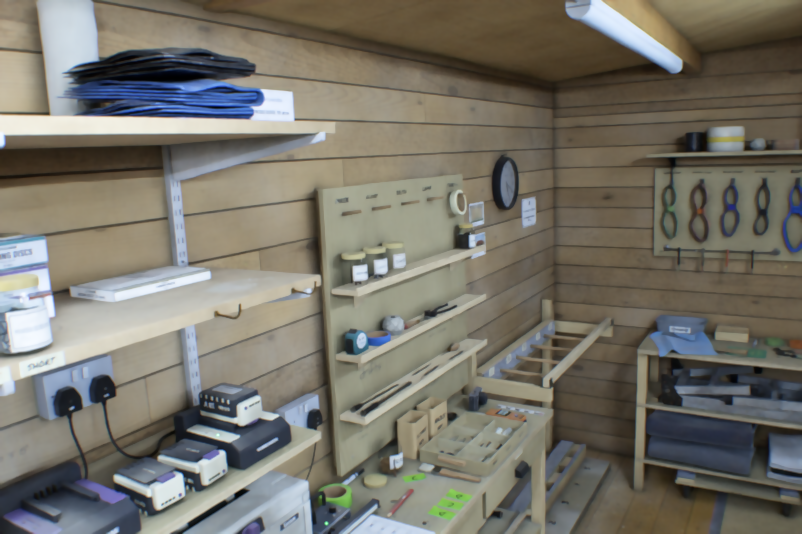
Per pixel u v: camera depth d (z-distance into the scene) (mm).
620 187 3611
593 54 2916
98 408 1331
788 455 3119
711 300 3456
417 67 2384
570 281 3849
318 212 1913
